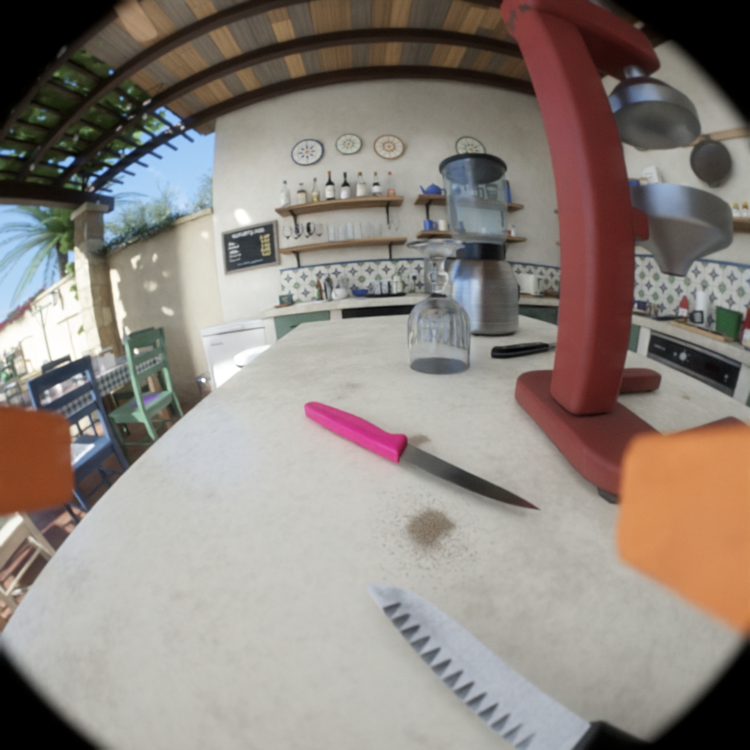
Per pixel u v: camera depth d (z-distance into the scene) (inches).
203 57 28.06
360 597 3.18
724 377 19.10
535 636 2.10
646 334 38.88
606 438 4.66
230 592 3.08
